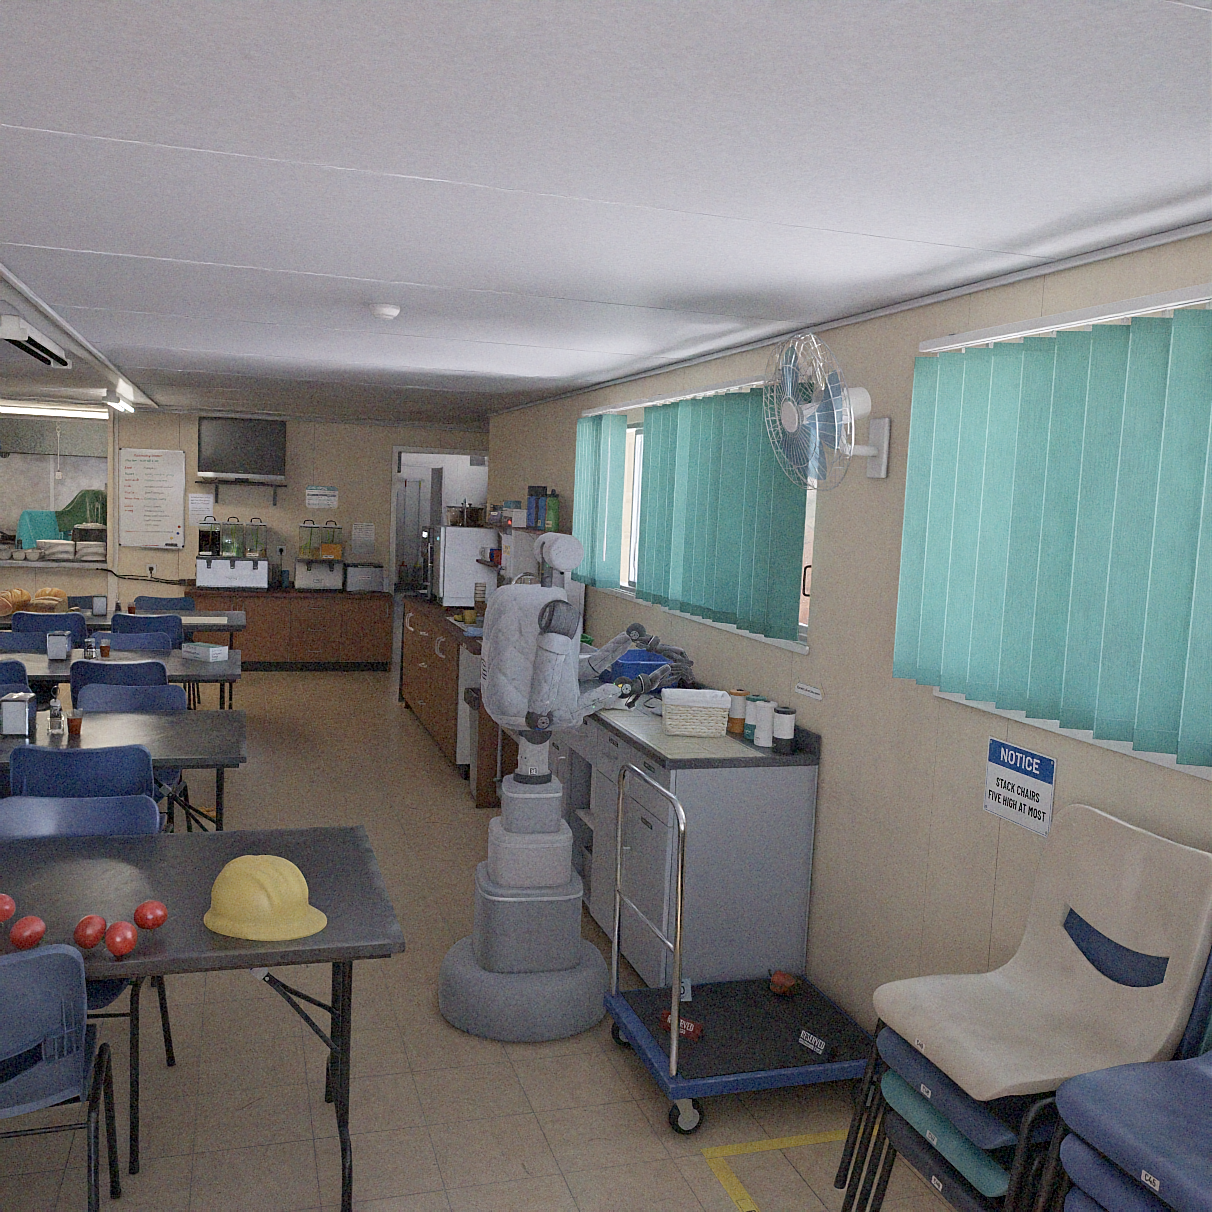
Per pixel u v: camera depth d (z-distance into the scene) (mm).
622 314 3835
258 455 10595
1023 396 2655
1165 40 1456
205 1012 3749
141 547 10585
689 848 3738
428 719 7798
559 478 7050
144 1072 3355
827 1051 3270
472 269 3176
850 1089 3445
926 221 2419
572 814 4867
